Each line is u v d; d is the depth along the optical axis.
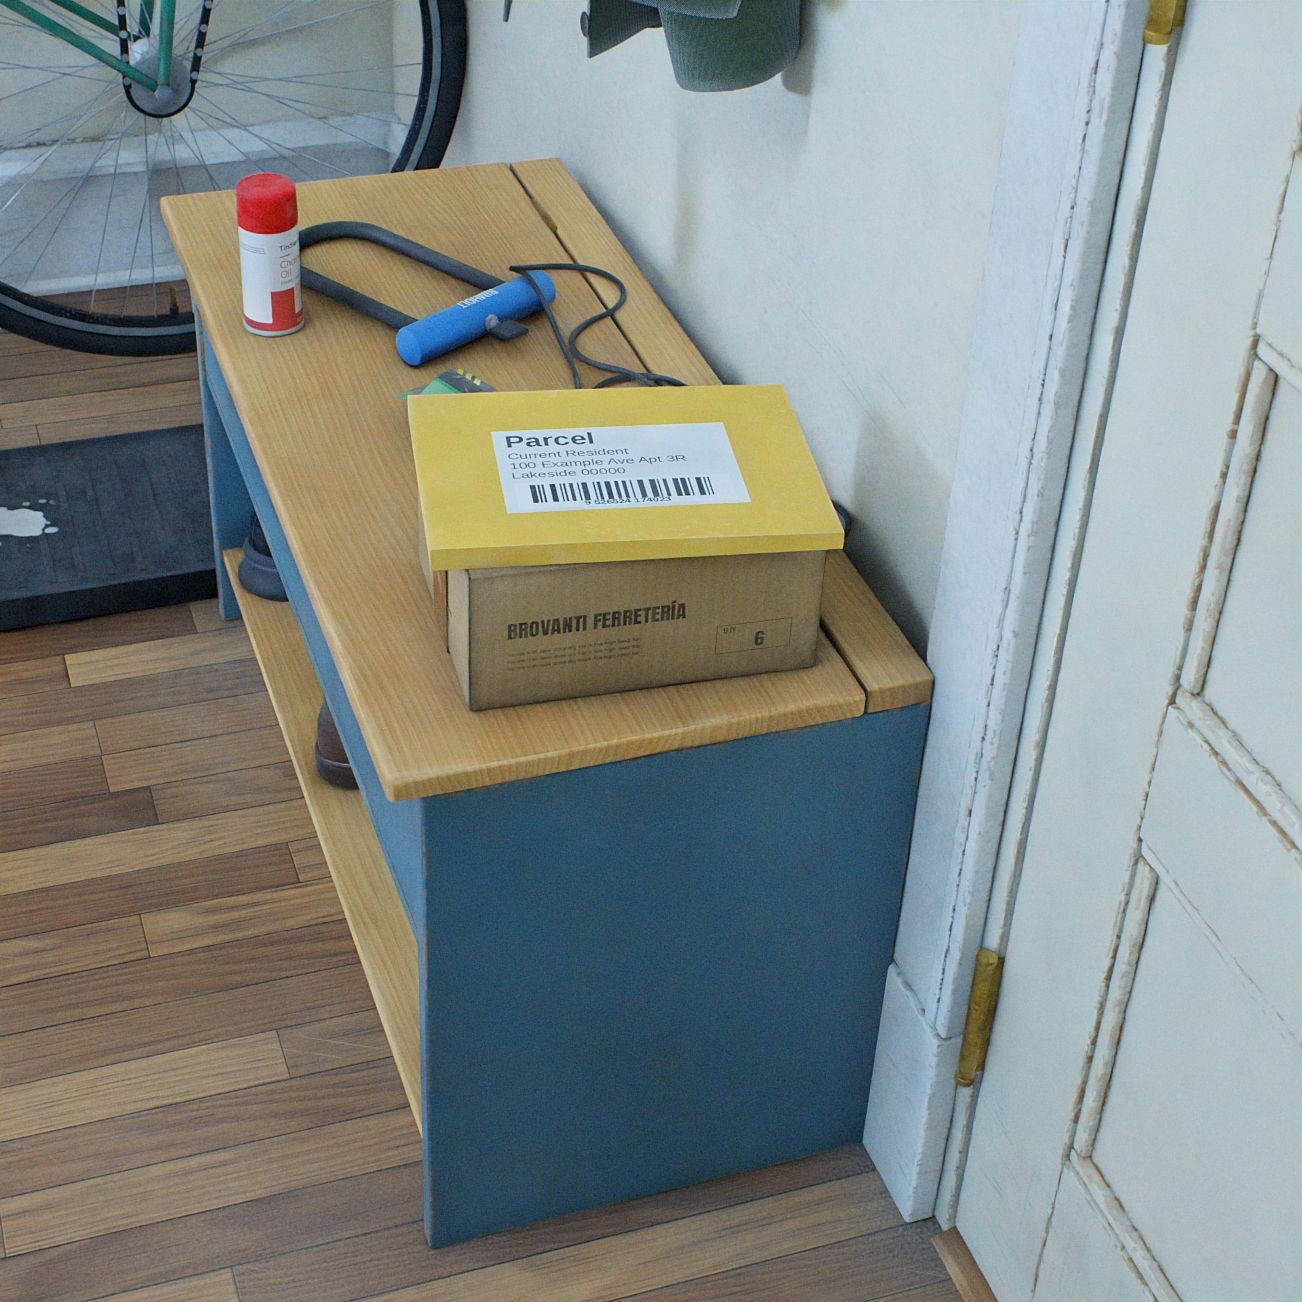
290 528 1.648
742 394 1.587
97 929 1.972
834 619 1.585
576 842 1.514
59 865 2.035
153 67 2.365
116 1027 1.880
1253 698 1.232
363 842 1.944
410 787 1.432
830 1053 1.734
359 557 1.620
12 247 2.843
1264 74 1.108
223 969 1.940
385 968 1.823
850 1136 1.804
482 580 1.422
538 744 1.459
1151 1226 1.449
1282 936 1.222
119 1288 1.671
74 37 2.309
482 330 1.868
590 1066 1.650
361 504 1.675
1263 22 1.102
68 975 1.925
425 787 1.436
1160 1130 1.416
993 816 1.512
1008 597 1.415
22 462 2.504
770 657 1.522
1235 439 1.194
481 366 1.848
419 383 1.822
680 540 1.435
